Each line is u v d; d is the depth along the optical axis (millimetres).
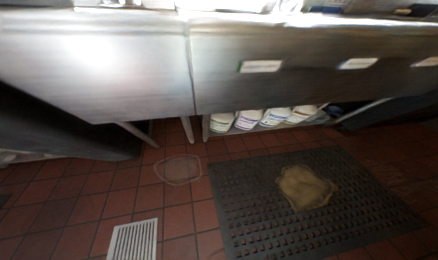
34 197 574
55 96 249
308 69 292
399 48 275
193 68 238
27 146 334
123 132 598
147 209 558
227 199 594
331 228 535
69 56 184
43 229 497
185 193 610
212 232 511
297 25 191
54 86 227
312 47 236
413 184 686
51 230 496
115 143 522
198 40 191
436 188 675
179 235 500
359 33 221
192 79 265
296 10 455
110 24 155
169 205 572
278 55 241
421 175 725
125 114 346
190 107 365
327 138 903
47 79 212
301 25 192
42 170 662
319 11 457
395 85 441
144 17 153
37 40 160
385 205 602
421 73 392
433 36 255
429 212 592
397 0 524
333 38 225
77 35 162
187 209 563
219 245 484
